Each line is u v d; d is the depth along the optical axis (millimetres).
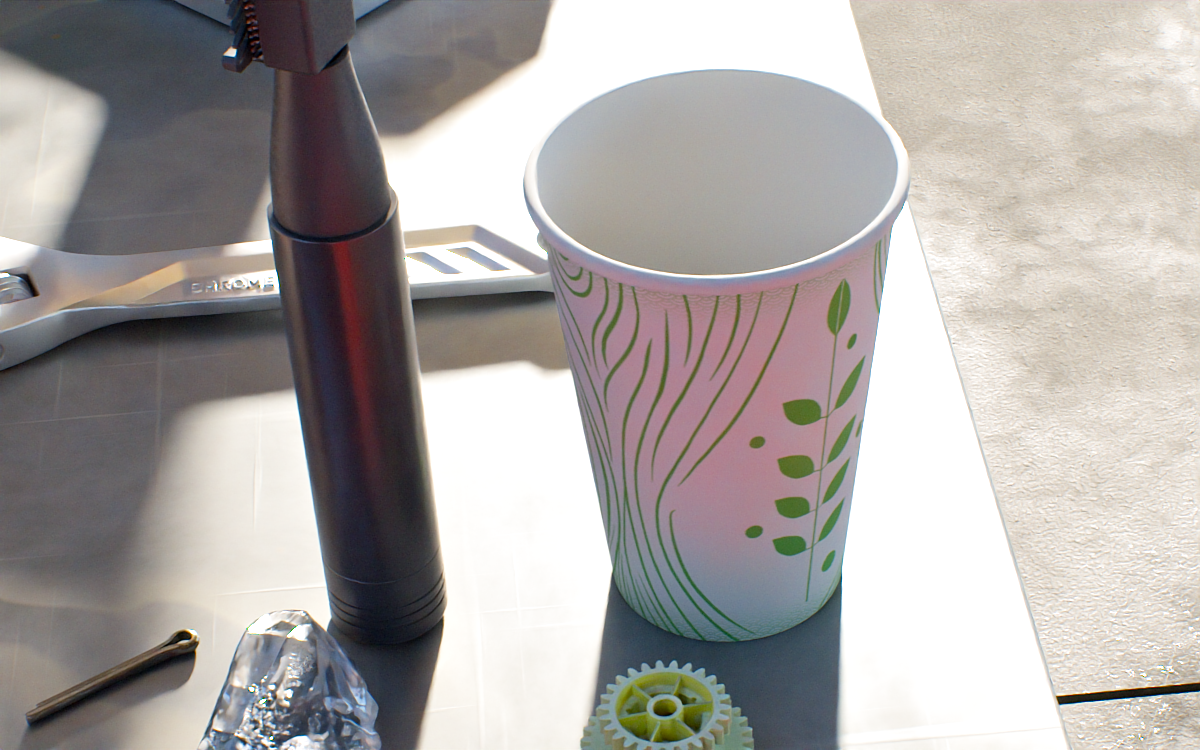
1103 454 1915
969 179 2188
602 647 612
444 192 756
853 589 622
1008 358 2005
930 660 603
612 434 579
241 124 788
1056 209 2150
